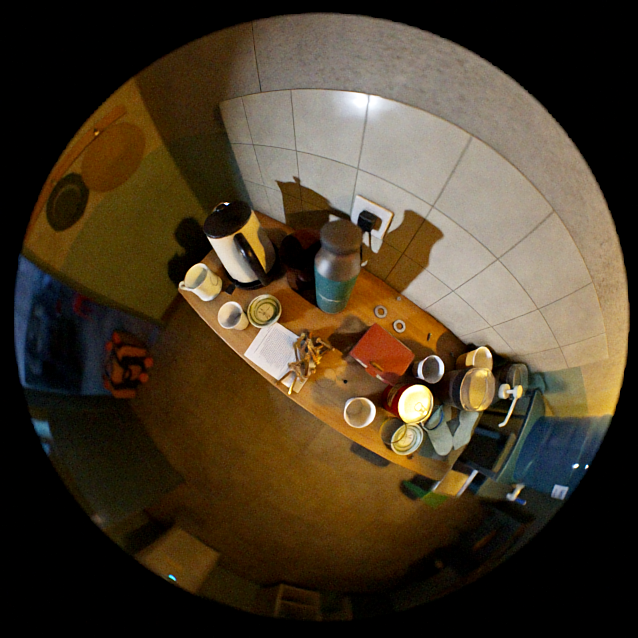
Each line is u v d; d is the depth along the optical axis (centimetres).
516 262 18.2
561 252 9.1
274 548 66.7
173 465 88.9
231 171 46.1
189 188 77.4
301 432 104.6
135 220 58.3
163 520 57.5
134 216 56.1
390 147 18.7
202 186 67.4
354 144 21.4
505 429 70.9
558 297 13.2
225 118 23.4
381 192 27.8
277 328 48.4
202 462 93.5
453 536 56.4
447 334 48.0
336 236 23.9
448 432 39.4
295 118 20.3
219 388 111.5
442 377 39.8
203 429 102.0
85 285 42.7
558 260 10.3
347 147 22.7
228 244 34.3
